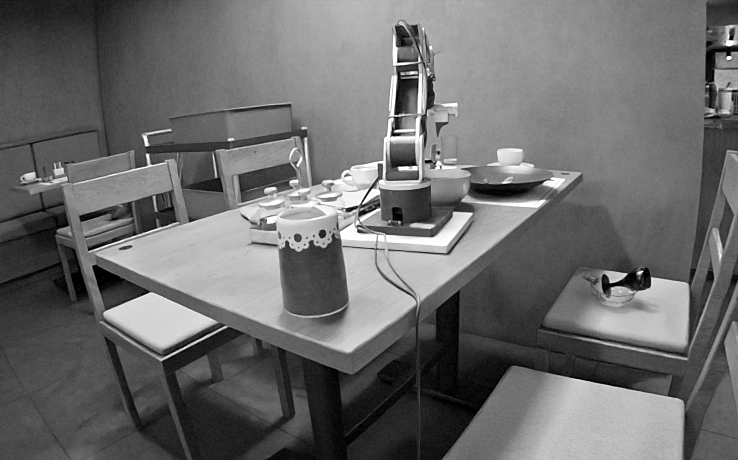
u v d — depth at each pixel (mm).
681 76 1175
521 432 691
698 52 1120
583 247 1542
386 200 824
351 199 1065
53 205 3254
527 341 1775
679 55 1160
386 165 830
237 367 1804
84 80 3428
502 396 793
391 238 787
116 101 3405
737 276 2029
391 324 527
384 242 752
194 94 2694
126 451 1288
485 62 1583
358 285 641
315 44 2030
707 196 2023
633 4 1200
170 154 3034
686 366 843
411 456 1260
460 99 1687
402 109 926
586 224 1515
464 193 988
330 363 493
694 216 1261
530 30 1445
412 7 1691
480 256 719
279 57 2186
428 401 1514
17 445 1263
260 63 2276
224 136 1866
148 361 1102
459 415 1422
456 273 656
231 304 605
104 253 879
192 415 1494
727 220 1978
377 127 1952
